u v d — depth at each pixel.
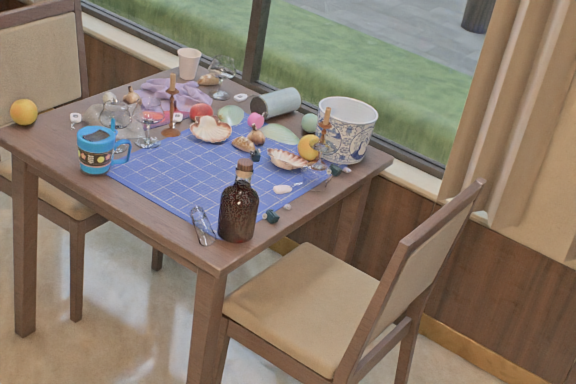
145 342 2.802
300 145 2.447
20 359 2.647
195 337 2.185
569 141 2.484
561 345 2.736
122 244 3.238
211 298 2.091
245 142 2.452
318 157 2.446
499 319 2.842
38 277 2.995
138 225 2.094
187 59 2.774
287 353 2.249
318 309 2.365
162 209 2.147
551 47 2.320
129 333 2.826
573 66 2.365
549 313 2.720
